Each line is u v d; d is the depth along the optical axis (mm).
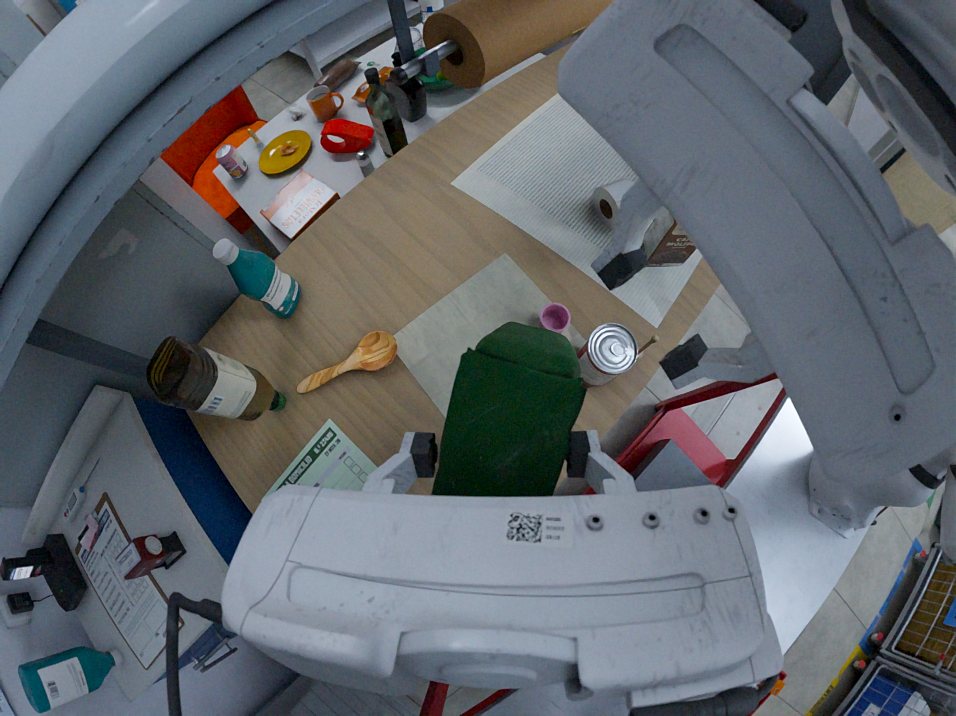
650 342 548
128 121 175
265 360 675
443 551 124
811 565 489
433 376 648
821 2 353
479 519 134
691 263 672
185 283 626
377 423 635
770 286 101
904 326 71
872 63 51
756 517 527
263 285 576
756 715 1063
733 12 71
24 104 93
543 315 649
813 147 75
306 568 120
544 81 810
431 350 658
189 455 667
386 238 718
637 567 110
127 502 521
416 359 656
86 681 317
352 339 673
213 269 665
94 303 464
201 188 1401
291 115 1025
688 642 85
